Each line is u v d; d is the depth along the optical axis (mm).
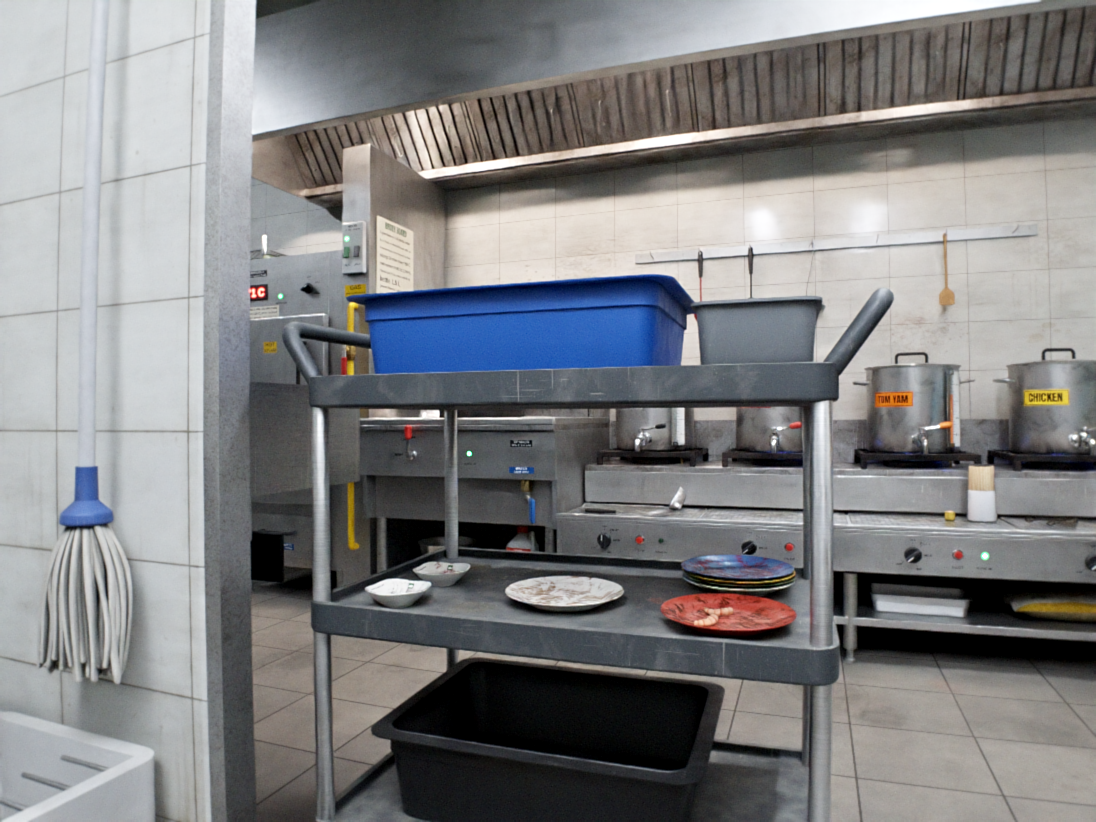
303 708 1958
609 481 2887
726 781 1219
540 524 2724
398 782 1122
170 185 1052
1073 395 2358
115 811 943
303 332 1149
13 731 1106
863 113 2802
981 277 2819
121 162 1090
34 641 1157
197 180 1033
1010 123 2762
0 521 1189
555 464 2618
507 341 1054
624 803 990
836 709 1926
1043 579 2060
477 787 1064
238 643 1041
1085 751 1623
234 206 1042
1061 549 2044
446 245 3663
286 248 4021
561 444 2683
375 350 1129
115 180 1094
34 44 1173
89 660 965
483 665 1422
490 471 2705
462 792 1073
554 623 1017
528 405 985
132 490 1074
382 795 1178
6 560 1183
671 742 1289
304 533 3105
